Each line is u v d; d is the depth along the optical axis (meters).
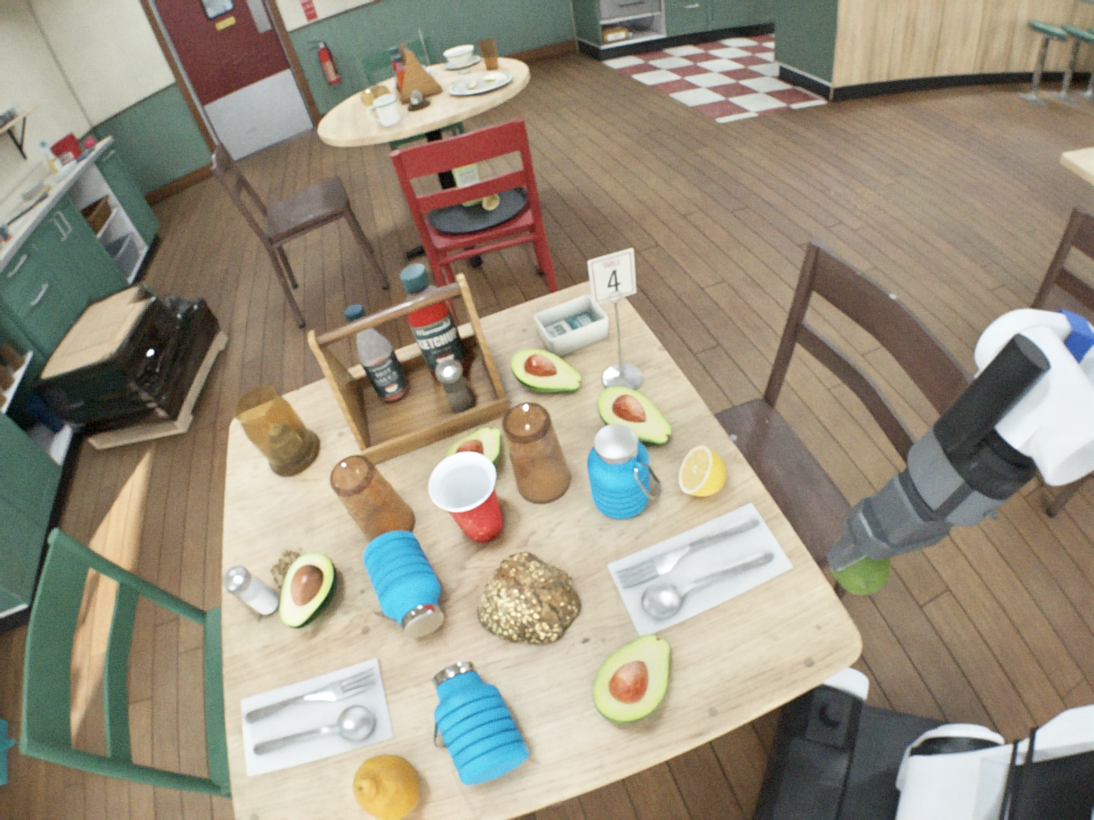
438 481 0.647
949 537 1.287
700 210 2.452
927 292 1.884
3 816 1.090
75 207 2.462
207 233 3.427
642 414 0.733
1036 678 0.996
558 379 0.819
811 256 0.861
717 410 1.702
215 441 2.018
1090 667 0.958
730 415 1.113
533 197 1.609
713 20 4.177
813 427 1.597
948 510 0.365
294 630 0.654
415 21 4.029
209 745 0.831
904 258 2.031
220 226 3.447
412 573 0.608
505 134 1.422
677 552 0.630
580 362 0.869
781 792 0.868
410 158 1.422
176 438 2.079
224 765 0.806
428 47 2.566
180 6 3.239
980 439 0.323
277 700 0.594
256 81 3.954
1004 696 0.998
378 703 0.579
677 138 3.010
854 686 0.964
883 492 0.429
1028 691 0.984
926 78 3.181
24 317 1.906
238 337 2.457
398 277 2.497
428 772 0.524
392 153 1.404
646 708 0.500
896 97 3.177
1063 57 3.243
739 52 4.090
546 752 0.523
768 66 3.770
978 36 2.976
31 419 2.179
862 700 0.980
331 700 0.584
